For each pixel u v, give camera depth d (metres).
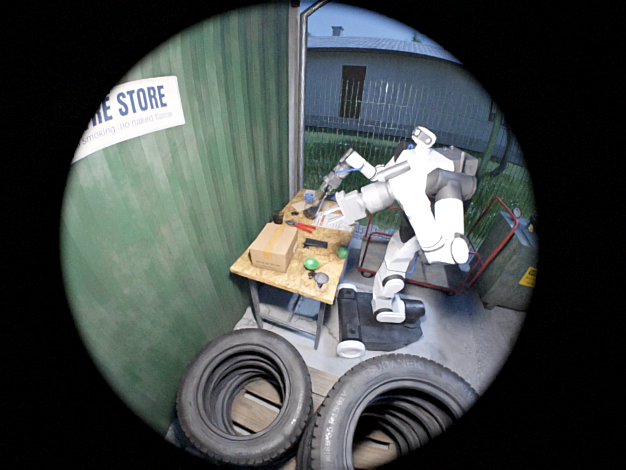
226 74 0.938
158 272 0.857
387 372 0.651
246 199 1.411
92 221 0.568
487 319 1.726
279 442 0.659
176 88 0.711
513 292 1.590
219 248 1.244
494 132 1.499
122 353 0.741
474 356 1.462
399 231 1.176
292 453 0.849
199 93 0.828
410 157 0.884
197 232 1.040
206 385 0.920
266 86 1.287
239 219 1.367
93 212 0.568
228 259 1.353
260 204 1.613
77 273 0.544
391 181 0.590
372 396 0.610
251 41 1.018
